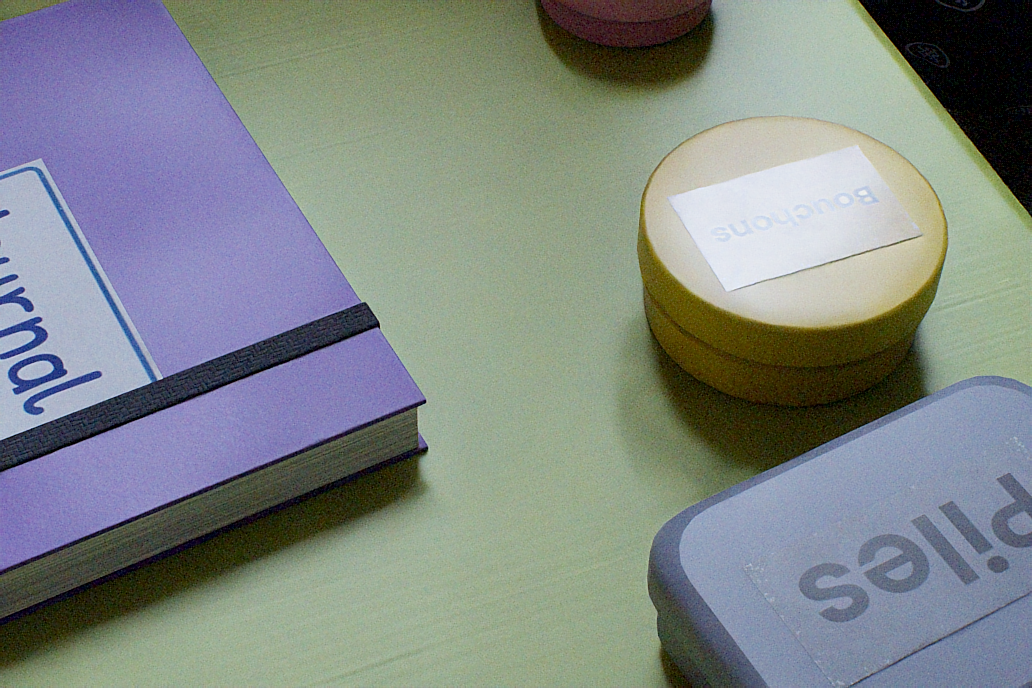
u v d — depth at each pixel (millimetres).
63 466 323
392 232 379
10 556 311
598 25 412
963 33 759
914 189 354
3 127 377
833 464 310
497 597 324
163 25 398
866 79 411
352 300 348
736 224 348
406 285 370
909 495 306
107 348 340
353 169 391
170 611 321
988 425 316
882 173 357
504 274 372
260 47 415
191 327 344
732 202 351
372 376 337
